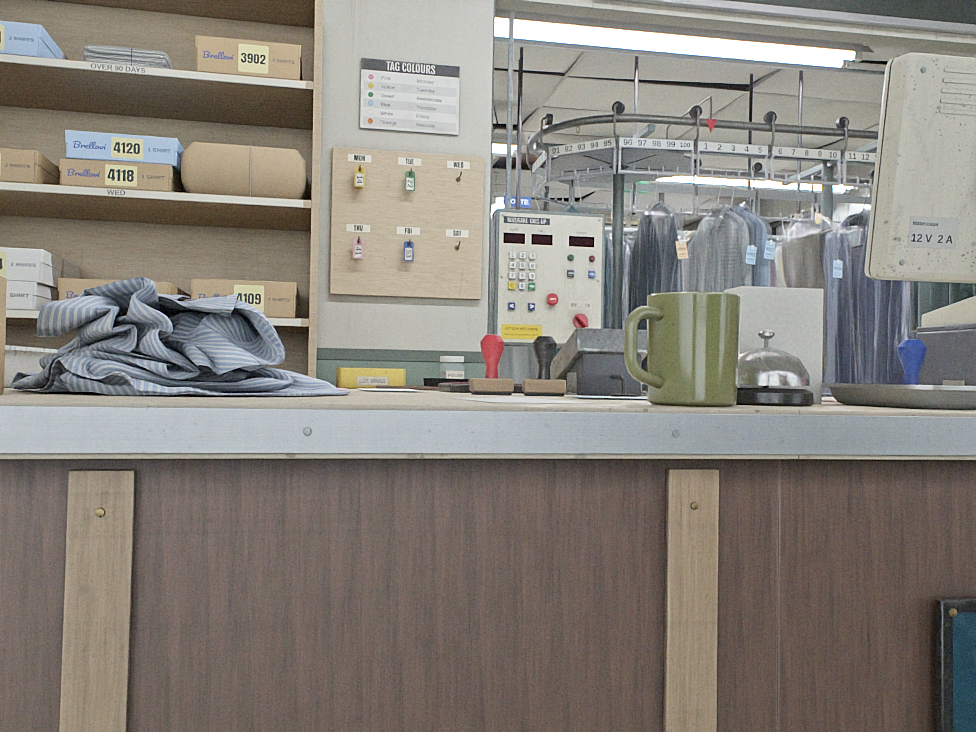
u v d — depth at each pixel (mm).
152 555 643
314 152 2222
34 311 2093
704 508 717
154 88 2248
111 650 629
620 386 1146
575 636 703
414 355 2672
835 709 746
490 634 690
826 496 747
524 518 696
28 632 626
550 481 701
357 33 2652
